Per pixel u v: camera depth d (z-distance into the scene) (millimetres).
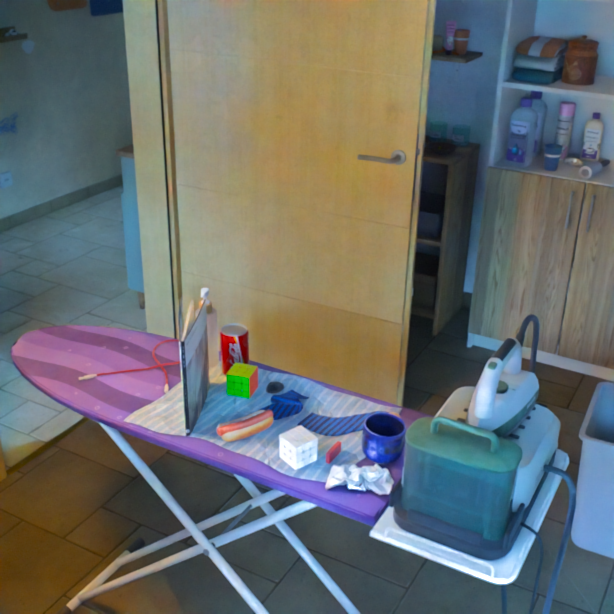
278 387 1923
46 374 1982
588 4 3357
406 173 2829
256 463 1692
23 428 3145
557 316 3508
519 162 3392
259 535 2649
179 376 1984
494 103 3720
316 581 2477
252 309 3365
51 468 2931
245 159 3102
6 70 4706
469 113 3792
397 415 1769
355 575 2503
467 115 3800
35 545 2586
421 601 2416
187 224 3348
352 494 1610
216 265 3361
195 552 2015
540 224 3392
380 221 2949
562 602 2427
